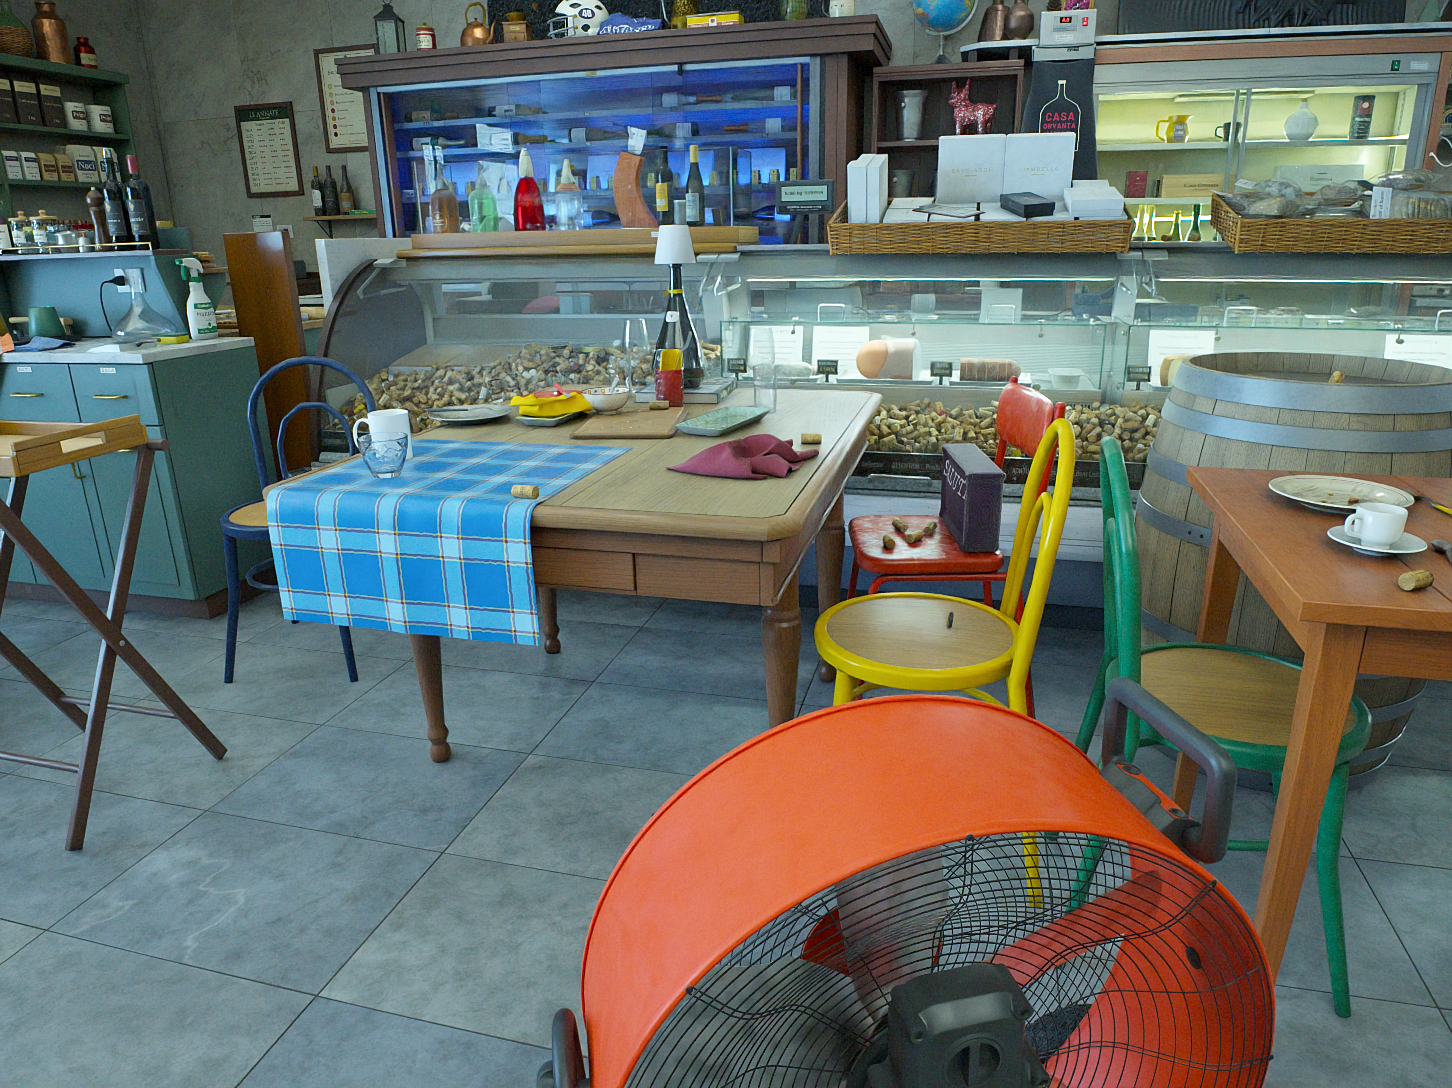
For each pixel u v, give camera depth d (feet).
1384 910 5.503
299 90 18.662
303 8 18.111
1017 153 9.657
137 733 7.813
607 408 7.572
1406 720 6.618
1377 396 5.738
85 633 9.892
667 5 16.333
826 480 5.724
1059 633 9.502
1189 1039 3.215
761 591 5.082
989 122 14.857
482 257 11.346
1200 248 9.343
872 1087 2.615
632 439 6.876
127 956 5.312
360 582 5.531
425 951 5.355
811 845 2.459
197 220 20.194
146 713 7.107
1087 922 3.018
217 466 10.087
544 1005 4.962
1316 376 7.096
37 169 16.488
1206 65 13.485
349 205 18.787
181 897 5.810
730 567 5.086
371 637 9.691
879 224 9.487
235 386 10.259
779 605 6.095
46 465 5.712
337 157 18.899
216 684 8.688
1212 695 4.977
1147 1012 3.429
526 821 6.569
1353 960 5.127
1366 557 4.151
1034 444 7.123
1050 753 2.901
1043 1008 4.878
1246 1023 2.941
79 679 8.818
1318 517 4.747
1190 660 5.403
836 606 6.284
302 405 9.245
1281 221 8.562
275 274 10.788
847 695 5.601
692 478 5.727
